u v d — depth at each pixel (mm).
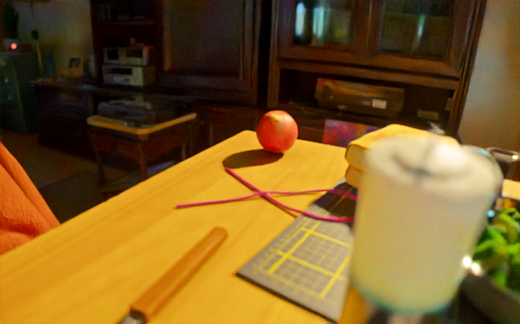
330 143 1500
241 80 1708
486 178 121
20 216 651
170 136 1575
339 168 511
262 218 362
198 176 460
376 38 1377
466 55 1247
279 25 1567
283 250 303
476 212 117
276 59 1614
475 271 196
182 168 484
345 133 1460
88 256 280
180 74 1859
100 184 1632
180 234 325
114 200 381
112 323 214
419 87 1714
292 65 1590
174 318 224
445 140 417
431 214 117
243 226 345
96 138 1537
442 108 1694
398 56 1364
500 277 219
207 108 1815
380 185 130
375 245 140
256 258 290
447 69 1289
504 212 299
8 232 646
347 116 1569
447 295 140
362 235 149
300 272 274
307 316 232
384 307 146
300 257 294
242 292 253
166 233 325
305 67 1566
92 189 1977
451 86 1309
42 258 272
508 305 178
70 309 222
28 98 2920
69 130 2465
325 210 377
